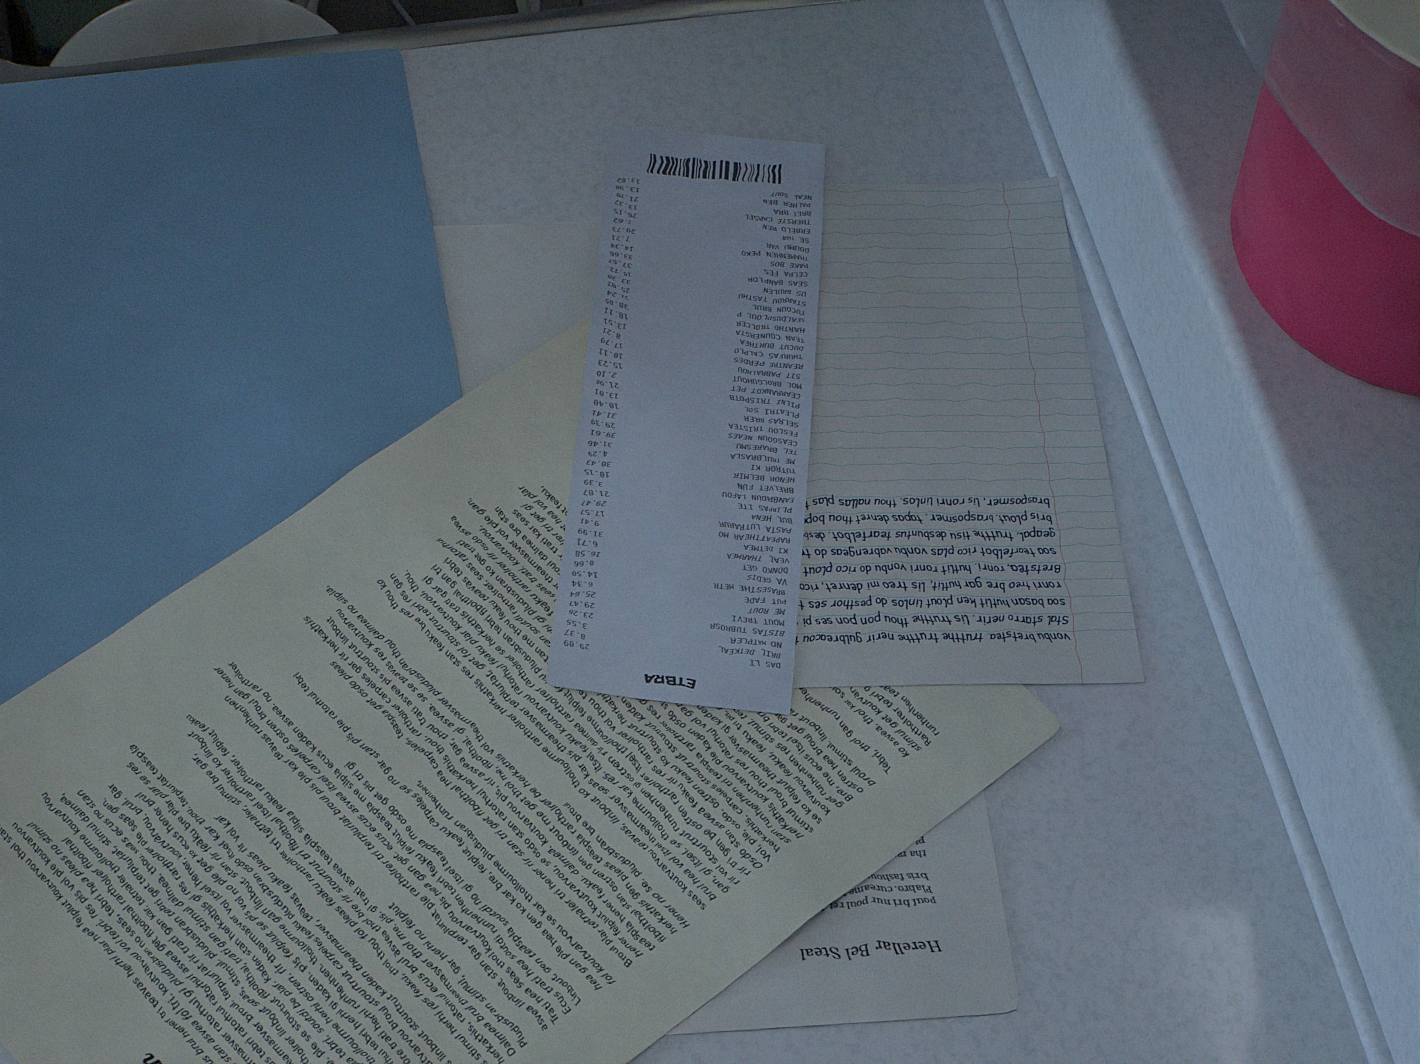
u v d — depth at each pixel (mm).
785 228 986
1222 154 922
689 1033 843
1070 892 875
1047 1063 848
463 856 862
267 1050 827
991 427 955
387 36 1014
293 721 878
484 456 931
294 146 988
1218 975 866
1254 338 886
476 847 864
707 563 918
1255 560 894
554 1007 841
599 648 899
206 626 892
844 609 914
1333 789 863
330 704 882
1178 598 929
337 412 935
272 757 872
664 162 997
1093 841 884
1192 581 933
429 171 988
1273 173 851
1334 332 868
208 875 852
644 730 886
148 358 940
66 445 921
